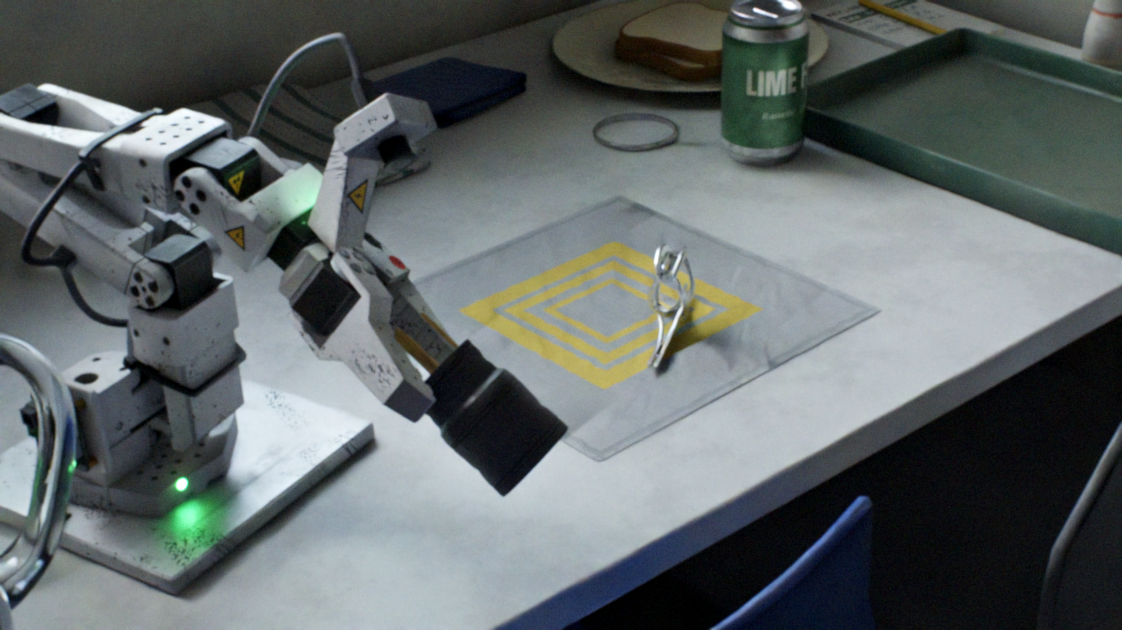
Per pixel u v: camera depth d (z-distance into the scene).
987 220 1.206
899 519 1.363
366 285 0.787
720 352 1.054
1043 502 1.374
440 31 1.561
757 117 1.274
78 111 0.888
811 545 1.326
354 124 0.796
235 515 0.899
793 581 0.742
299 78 1.479
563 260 1.172
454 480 0.942
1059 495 1.380
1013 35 1.539
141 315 0.870
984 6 1.610
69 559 0.890
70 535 0.889
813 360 1.043
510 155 1.338
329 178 0.809
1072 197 1.226
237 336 1.095
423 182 1.298
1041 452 1.426
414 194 1.280
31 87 0.890
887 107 1.388
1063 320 1.081
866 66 1.411
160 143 0.823
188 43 1.396
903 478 1.410
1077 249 1.162
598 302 1.117
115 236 0.867
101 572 0.879
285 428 0.974
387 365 0.773
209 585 0.866
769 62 1.251
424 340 0.834
